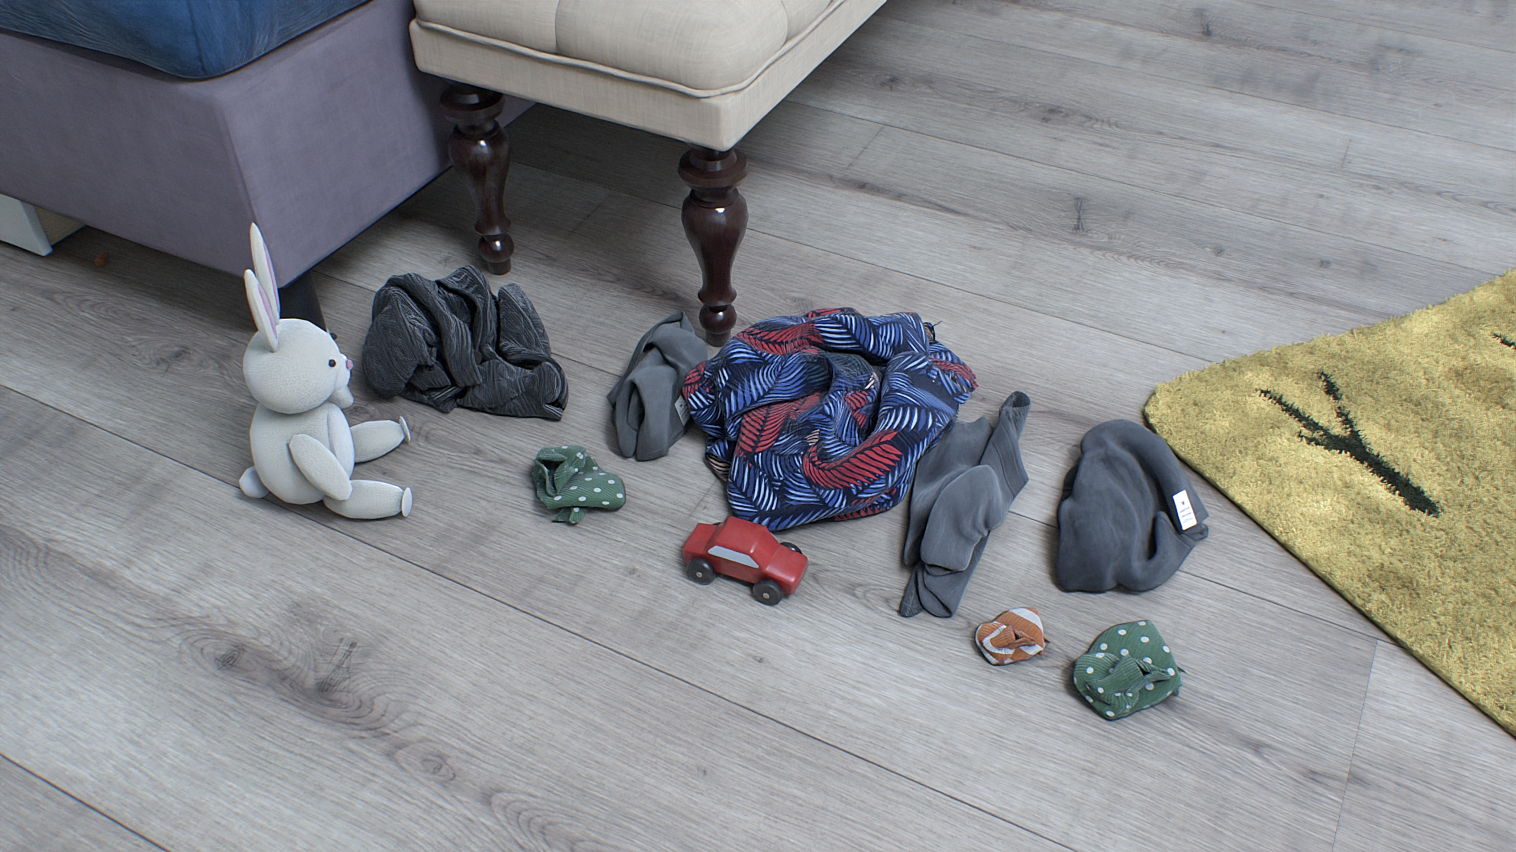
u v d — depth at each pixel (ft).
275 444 3.909
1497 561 3.926
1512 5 6.937
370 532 4.090
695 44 3.902
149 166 4.267
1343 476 4.193
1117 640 3.681
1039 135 5.929
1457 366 4.613
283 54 4.101
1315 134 5.923
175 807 3.362
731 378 4.180
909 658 3.710
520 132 5.974
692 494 4.209
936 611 3.819
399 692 3.630
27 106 4.389
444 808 3.356
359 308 4.970
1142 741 3.498
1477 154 5.784
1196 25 6.775
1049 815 3.332
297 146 4.231
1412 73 6.363
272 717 3.570
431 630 3.795
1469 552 3.959
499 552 4.023
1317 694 3.609
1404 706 3.578
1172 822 3.316
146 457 4.353
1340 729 3.523
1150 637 3.664
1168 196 5.537
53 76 4.219
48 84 4.258
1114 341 4.795
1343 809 3.341
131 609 3.860
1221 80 6.318
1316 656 3.708
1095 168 5.711
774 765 3.447
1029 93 6.229
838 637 3.768
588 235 5.336
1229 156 5.782
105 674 3.682
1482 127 5.963
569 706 3.592
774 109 6.124
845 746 3.490
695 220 4.357
